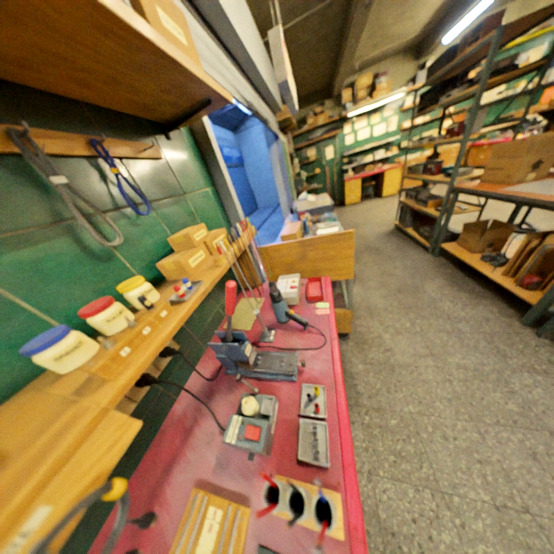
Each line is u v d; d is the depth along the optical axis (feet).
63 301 1.166
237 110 22.496
